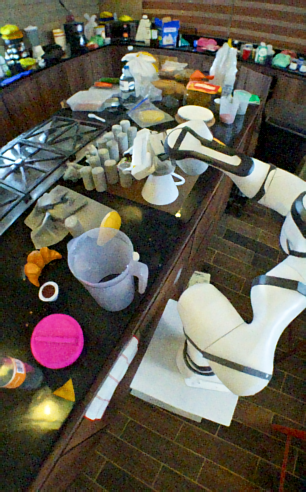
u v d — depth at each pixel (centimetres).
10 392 50.9
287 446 93.4
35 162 99.5
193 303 45.6
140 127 121.2
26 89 212.2
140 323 71.3
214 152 56.9
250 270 175.4
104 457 107.2
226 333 41.1
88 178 86.7
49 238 78.4
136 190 91.5
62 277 70.6
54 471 49.4
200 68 258.9
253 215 207.1
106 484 99.7
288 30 219.2
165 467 104.6
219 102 132.3
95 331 61.4
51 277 70.5
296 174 244.7
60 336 57.8
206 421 118.4
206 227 123.4
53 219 80.3
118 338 62.0
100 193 91.3
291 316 41.5
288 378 129.7
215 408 64.3
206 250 185.9
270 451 107.0
